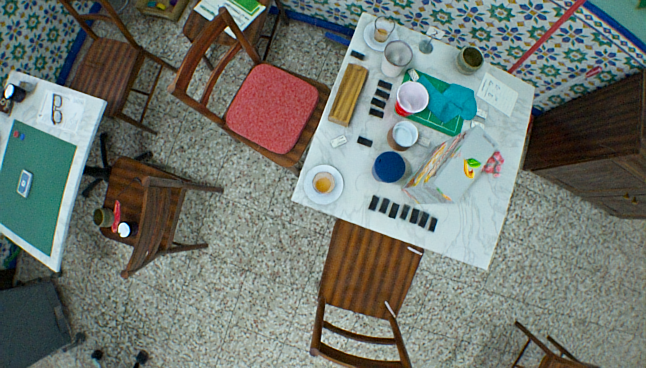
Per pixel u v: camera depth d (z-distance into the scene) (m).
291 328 1.738
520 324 1.687
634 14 0.713
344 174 1.024
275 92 1.285
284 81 1.288
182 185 1.314
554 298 1.744
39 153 1.023
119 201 1.309
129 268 0.931
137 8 1.706
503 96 1.034
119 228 1.223
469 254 1.016
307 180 1.008
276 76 1.290
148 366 1.725
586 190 1.537
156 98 1.780
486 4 1.098
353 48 1.038
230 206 1.759
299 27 1.795
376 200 1.013
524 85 1.037
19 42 1.279
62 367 1.717
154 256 1.187
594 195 1.523
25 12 1.225
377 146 1.027
